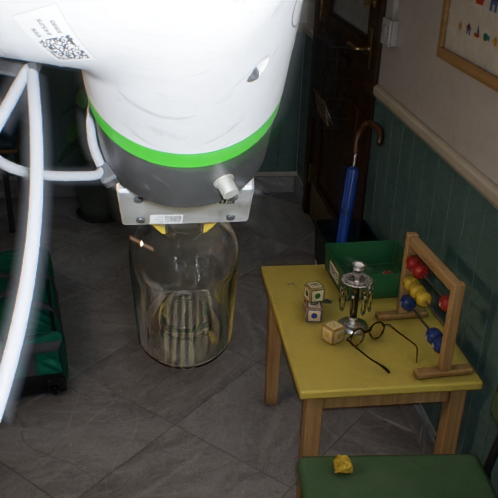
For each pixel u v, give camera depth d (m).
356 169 2.711
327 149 3.560
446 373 1.844
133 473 2.219
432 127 2.216
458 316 1.779
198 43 0.289
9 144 3.495
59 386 2.523
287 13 0.302
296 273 2.325
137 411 2.479
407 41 2.406
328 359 1.905
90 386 2.594
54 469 2.223
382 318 2.077
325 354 1.925
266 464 2.271
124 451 2.303
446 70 2.100
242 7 0.280
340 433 2.412
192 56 0.295
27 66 0.338
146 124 0.344
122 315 3.026
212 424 2.432
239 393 2.585
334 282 2.260
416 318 2.102
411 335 2.021
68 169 4.079
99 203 3.794
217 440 2.363
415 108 2.352
